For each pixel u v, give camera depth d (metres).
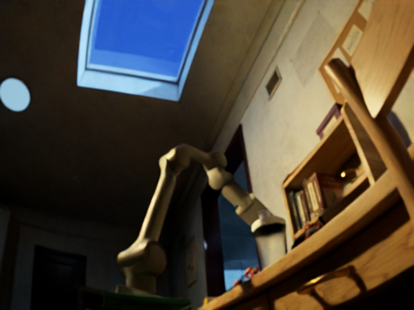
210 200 3.312
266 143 2.025
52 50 2.142
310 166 1.198
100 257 4.316
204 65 2.499
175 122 3.016
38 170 3.455
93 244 4.406
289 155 1.713
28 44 2.016
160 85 2.861
